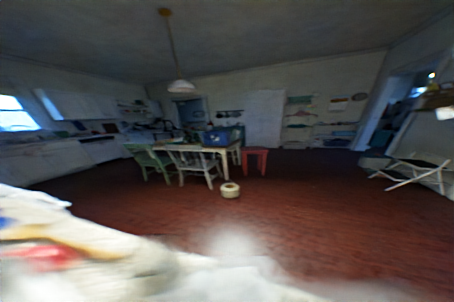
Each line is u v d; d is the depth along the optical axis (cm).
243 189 168.6
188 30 172.0
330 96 301.6
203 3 132.7
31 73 232.5
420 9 154.4
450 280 70.8
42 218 36.7
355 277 74.0
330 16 158.9
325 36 200.1
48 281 16.5
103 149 284.8
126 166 276.5
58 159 227.6
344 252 87.4
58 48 198.7
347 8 147.8
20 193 50.8
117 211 138.1
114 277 21.9
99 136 273.8
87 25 155.0
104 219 127.5
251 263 8.2
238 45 213.9
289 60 283.0
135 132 341.0
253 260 8.7
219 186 178.7
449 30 153.9
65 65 256.7
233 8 140.5
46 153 215.1
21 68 223.3
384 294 66.7
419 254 84.1
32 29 157.3
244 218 120.6
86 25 154.9
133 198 160.1
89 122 310.1
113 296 19.6
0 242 29.5
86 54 219.7
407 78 428.8
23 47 192.1
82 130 279.6
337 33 193.9
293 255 87.1
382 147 328.0
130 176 225.0
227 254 89.7
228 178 200.8
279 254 88.1
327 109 315.7
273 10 145.7
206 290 5.7
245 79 332.8
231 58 260.2
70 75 274.6
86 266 23.8
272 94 304.8
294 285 71.8
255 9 143.2
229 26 168.1
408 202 131.3
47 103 238.2
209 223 116.7
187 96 397.4
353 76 274.1
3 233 32.2
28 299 13.7
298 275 76.2
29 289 13.9
